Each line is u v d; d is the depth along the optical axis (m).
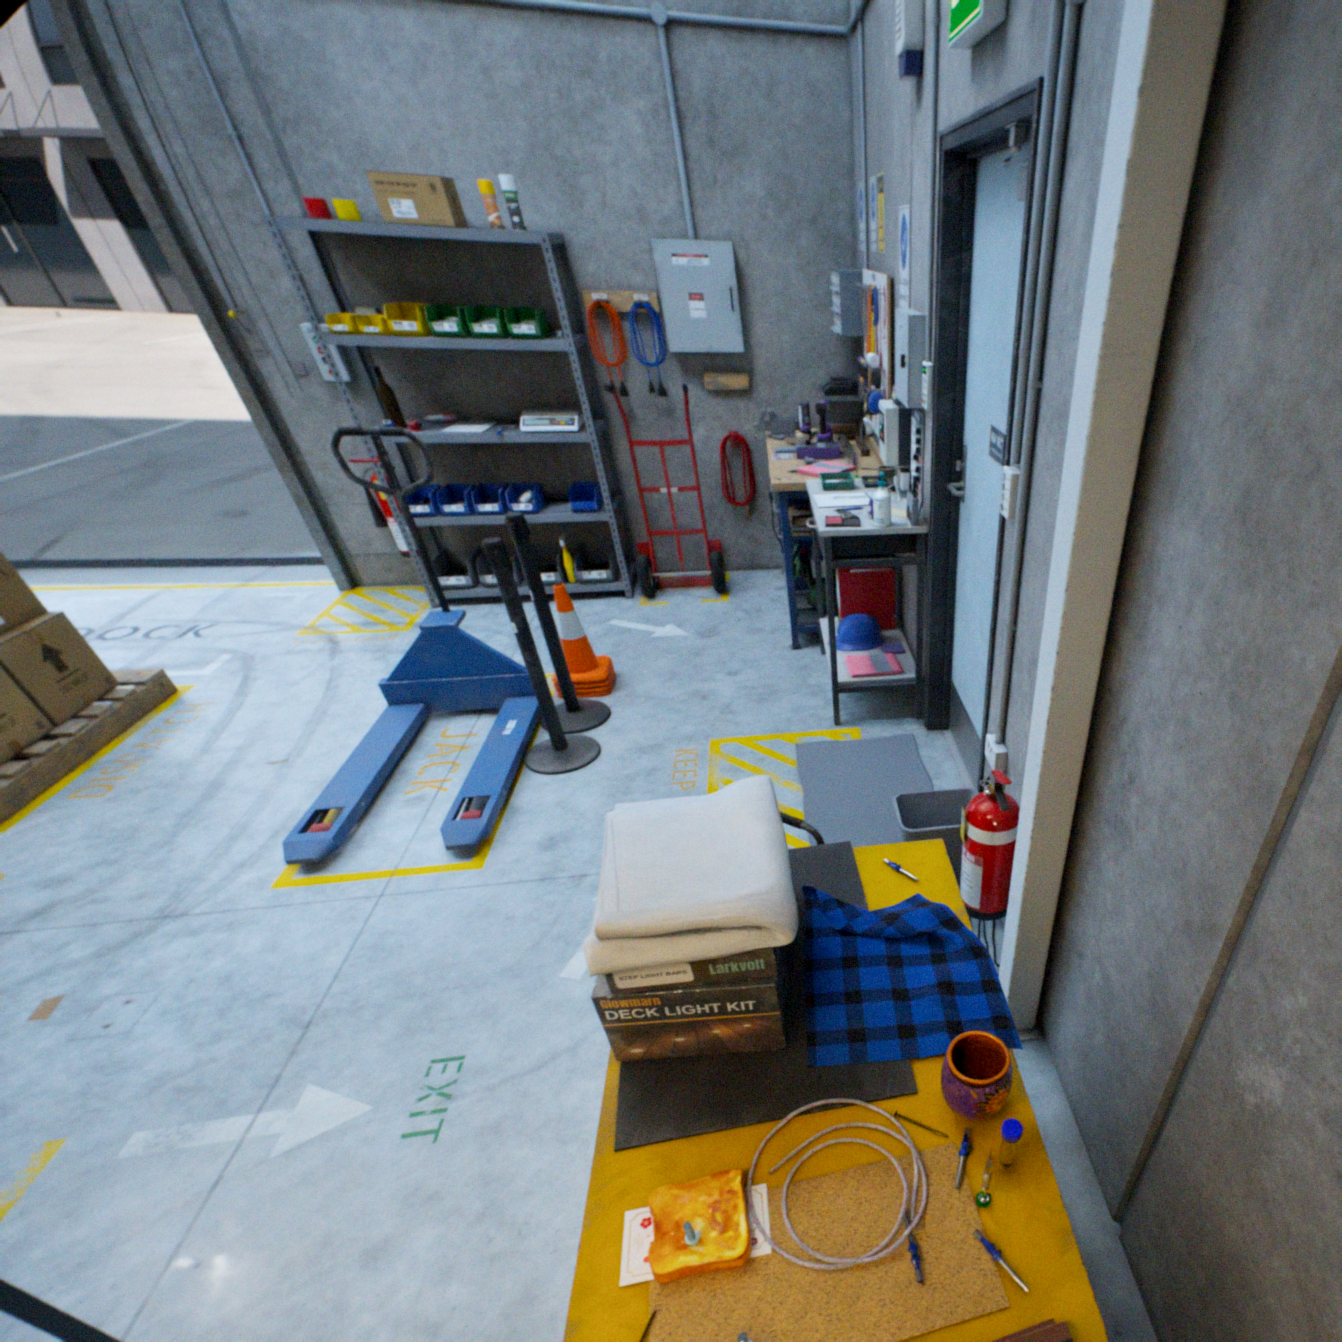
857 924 1.336
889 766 3.361
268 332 4.102
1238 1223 1.244
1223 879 1.184
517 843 2.902
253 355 4.150
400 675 3.485
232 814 3.011
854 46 3.714
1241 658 1.076
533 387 4.433
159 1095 2.047
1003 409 2.320
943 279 2.512
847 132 3.997
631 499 4.897
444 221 3.692
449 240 3.992
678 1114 1.055
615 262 4.151
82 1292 1.683
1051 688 1.523
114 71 3.486
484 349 4.287
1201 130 1.015
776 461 4.072
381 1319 1.637
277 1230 1.778
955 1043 1.024
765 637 4.428
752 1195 0.968
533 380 4.412
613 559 4.854
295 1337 1.612
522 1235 1.772
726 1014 1.077
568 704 3.581
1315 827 0.958
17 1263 1.729
